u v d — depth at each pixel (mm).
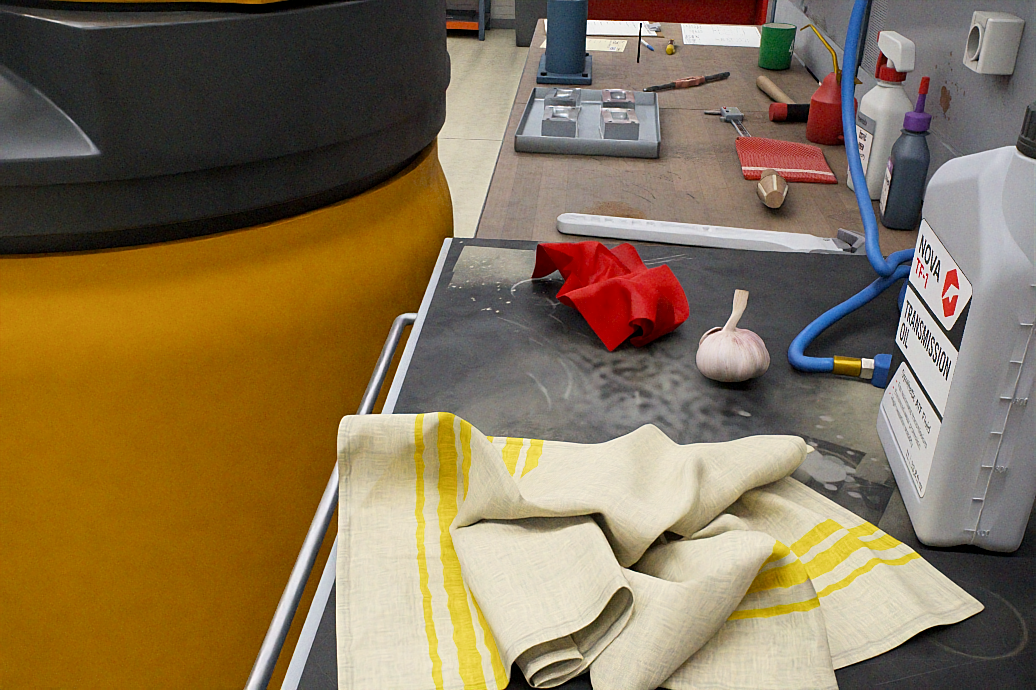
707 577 500
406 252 1308
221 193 1069
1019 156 519
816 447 711
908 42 1462
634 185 1599
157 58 976
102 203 1020
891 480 677
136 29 957
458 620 550
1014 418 564
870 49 1936
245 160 1063
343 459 613
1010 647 540
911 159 1391
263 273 1145
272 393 1191
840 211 1506
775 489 661
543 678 505
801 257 1025
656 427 688
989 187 542
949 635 547
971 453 577
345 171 1168
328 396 1249
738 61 2452
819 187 1605
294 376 1201
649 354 832
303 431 1240
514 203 1514
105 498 1157
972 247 551
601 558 516
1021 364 548
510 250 1029
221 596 1270
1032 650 538
